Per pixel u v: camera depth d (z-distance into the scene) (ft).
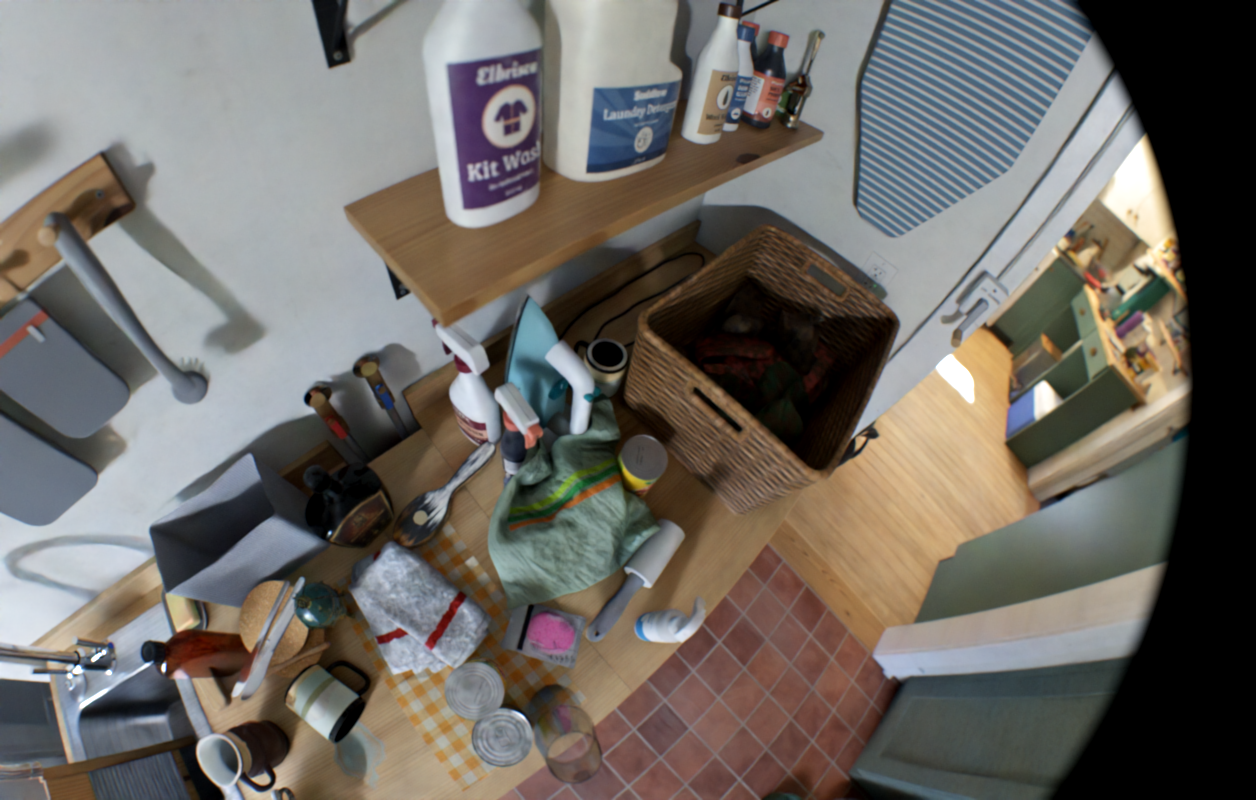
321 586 1.616
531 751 1.450
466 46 0.755
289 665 1.532
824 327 2.388
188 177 0.917
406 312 1.950
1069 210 0.868
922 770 1.859
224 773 1.064
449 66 0.788
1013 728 1.338
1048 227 1.009
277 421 1.835
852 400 1.735
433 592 1.821
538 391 2.032
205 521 1.713
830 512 4.796
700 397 1.980
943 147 1.285
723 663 3.866
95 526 1.343
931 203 1.504
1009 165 1.016
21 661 1.235
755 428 1.529
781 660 3.776
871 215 1.876
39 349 0.751
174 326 1.179
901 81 1.282
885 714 3.057
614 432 2.168
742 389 2.178
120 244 0.879
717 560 1.928
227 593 1.615
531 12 1.198
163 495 1.572
